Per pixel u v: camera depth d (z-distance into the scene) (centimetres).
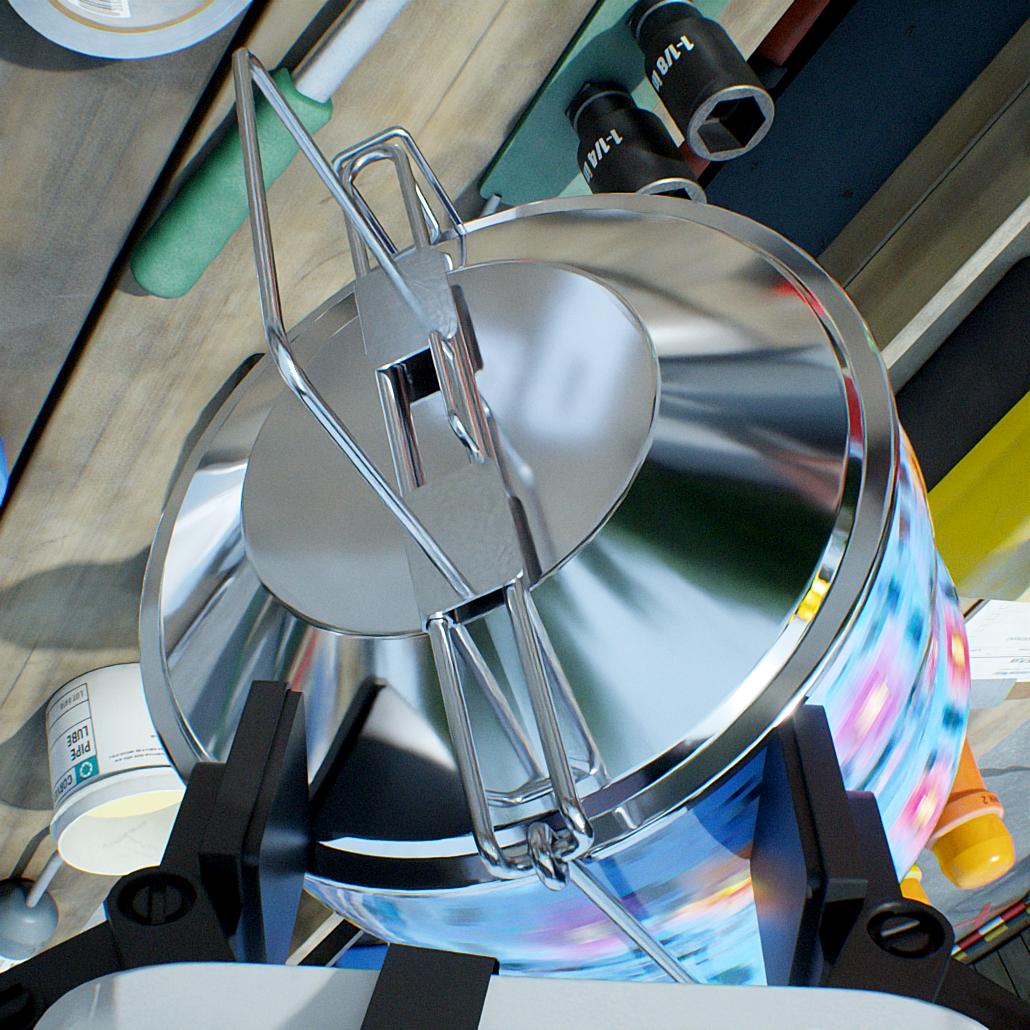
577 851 18.5
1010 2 73.8
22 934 113.2
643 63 69.7
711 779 20.1
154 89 62.6
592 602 20.8
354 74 65.5
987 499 82.9
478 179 73.1
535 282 24.4
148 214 69.1
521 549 21.4
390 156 27.5
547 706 19.2
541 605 20.9
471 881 20.7
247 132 19.5
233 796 18.2
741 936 24.4
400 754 21.3
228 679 23.4
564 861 18.7
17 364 72.9
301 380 16.9
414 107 68.2
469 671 21.0
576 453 22.0
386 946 135.0
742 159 89.1
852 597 20.8
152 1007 13.5
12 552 84.3
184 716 24.2
